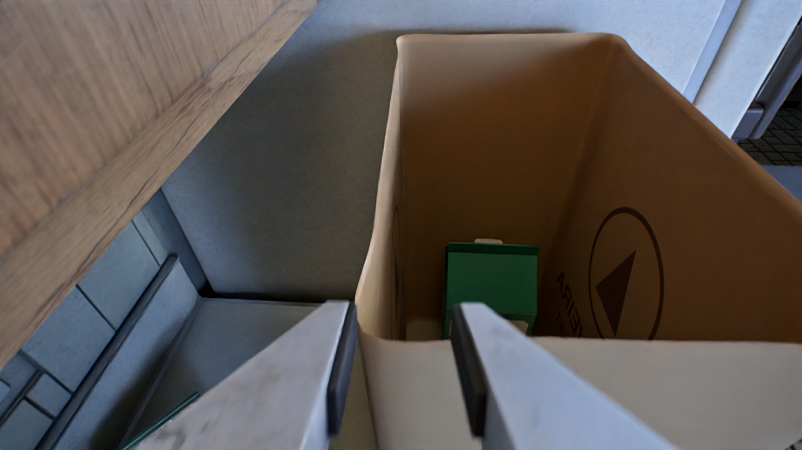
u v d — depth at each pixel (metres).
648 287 0.295
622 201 0.335
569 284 0.452
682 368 0.139
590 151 0.405
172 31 0.129
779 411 0.153
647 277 0.297
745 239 0.208
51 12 0.088
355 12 0.390
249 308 0.673
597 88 0.383
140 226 0.559
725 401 0.154
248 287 0.691
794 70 0.424
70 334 0.455
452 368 0.143
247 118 0.475
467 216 0.498
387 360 0.140
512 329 0.085
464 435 0.184
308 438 0.054
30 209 0.085
